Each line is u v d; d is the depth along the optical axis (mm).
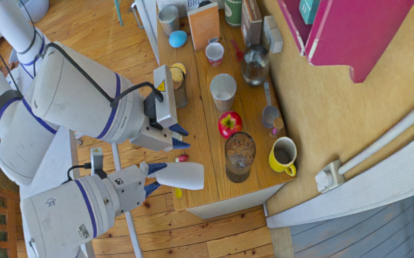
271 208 1341
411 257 1232
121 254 1482
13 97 329
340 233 1421
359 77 322
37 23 2490
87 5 2420
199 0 956
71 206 313
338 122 460
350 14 197
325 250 1393
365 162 370
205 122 842
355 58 271
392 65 257
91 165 446
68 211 306
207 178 775
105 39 2167
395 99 264
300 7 284
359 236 1388
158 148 444
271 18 738
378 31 225
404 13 196
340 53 256
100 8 2359
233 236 1492
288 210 932
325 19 201
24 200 270
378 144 306
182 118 854
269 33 734
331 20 203
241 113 844
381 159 318
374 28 219
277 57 796
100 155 440
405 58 225
